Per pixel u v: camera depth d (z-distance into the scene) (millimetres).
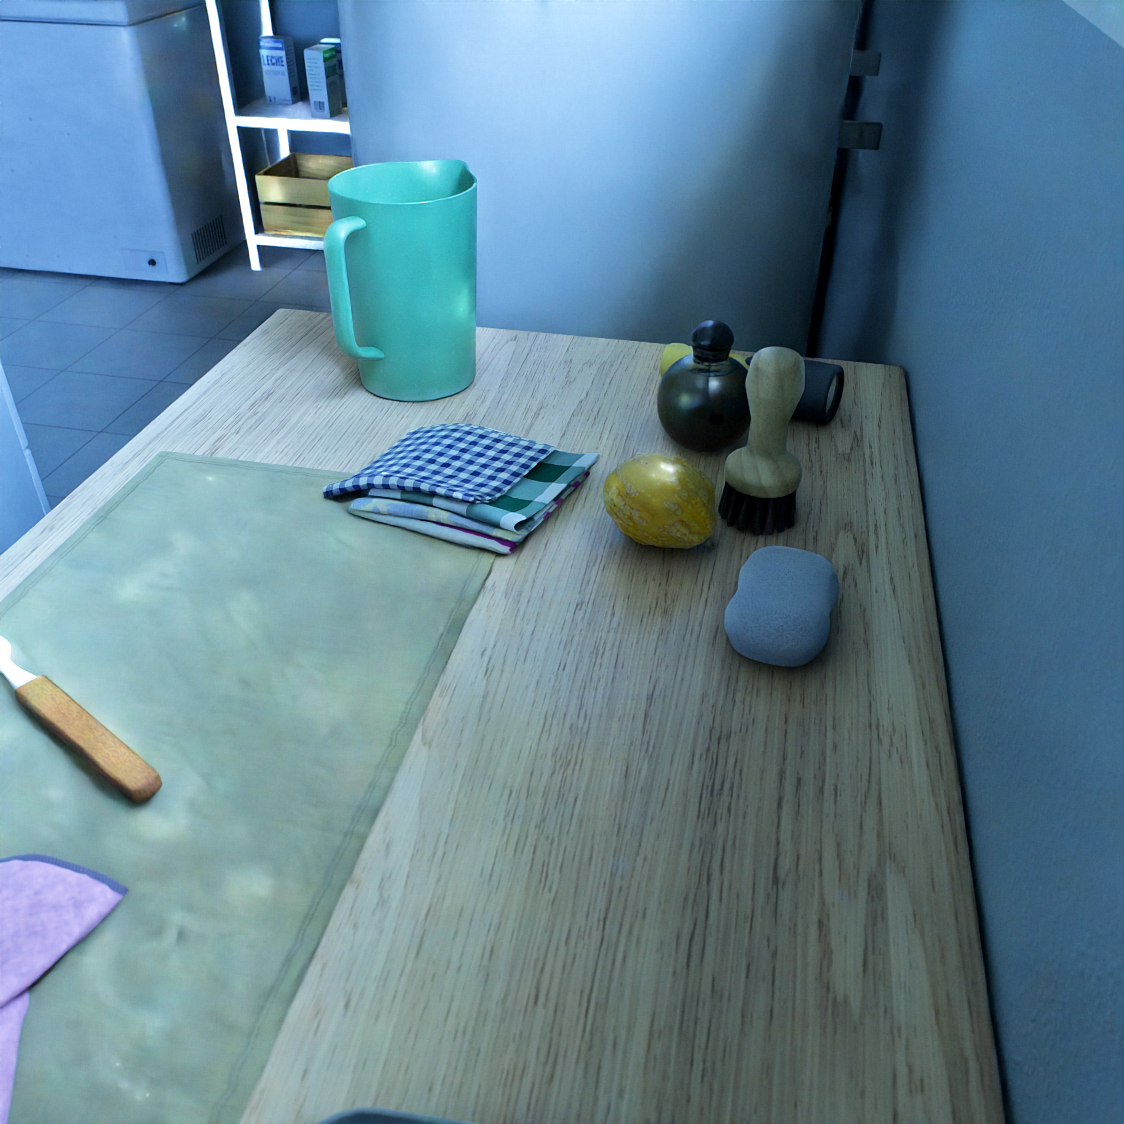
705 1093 396
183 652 599
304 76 3540
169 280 3352
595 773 528
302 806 507
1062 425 446
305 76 3540
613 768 531
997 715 489
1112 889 329
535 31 919
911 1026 419
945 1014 423
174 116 3178
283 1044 410
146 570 664
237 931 450
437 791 517
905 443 811
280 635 613
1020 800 437
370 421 832
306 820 500
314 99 3227
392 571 665
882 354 1142
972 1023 420
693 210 1020
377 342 830
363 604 637
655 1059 406
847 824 502
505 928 454
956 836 497
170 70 3128
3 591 646
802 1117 389
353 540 693
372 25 1007
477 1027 416
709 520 660
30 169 3226
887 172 1347
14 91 3090
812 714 564
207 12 3282
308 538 694
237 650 601
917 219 997
